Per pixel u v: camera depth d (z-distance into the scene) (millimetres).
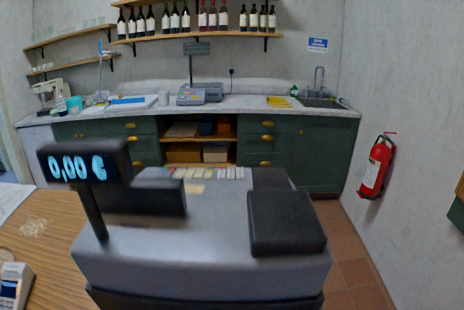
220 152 2000
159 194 338
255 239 287
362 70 1653
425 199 1012
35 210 608
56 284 391
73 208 644
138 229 331
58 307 342
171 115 2203
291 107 1759
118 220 345
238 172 587
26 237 495
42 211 609
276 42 1960
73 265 451
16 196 661
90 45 1865
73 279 416
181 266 281
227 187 499
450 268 749
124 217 353
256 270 284
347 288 1310
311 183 2058
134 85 2104
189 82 2121
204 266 282
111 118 1710
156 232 329
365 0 1405
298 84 2152
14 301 285
